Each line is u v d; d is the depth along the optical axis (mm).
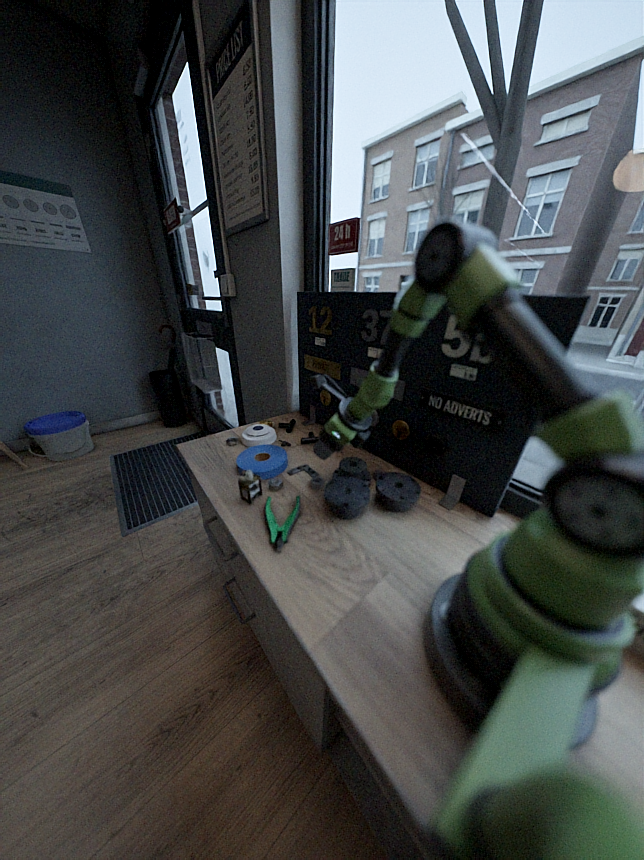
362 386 397
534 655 198
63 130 1400
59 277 1599
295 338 887
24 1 1181
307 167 680
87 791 547
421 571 415
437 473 594
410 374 572
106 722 645
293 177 687
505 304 212
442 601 328
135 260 1819
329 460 703
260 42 571
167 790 556
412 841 464
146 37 997
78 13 1242
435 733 250
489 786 119
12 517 1231
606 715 264
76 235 1579
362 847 505
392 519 517
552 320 365
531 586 209
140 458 1746
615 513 159
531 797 84
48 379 1734
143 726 643
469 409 492
